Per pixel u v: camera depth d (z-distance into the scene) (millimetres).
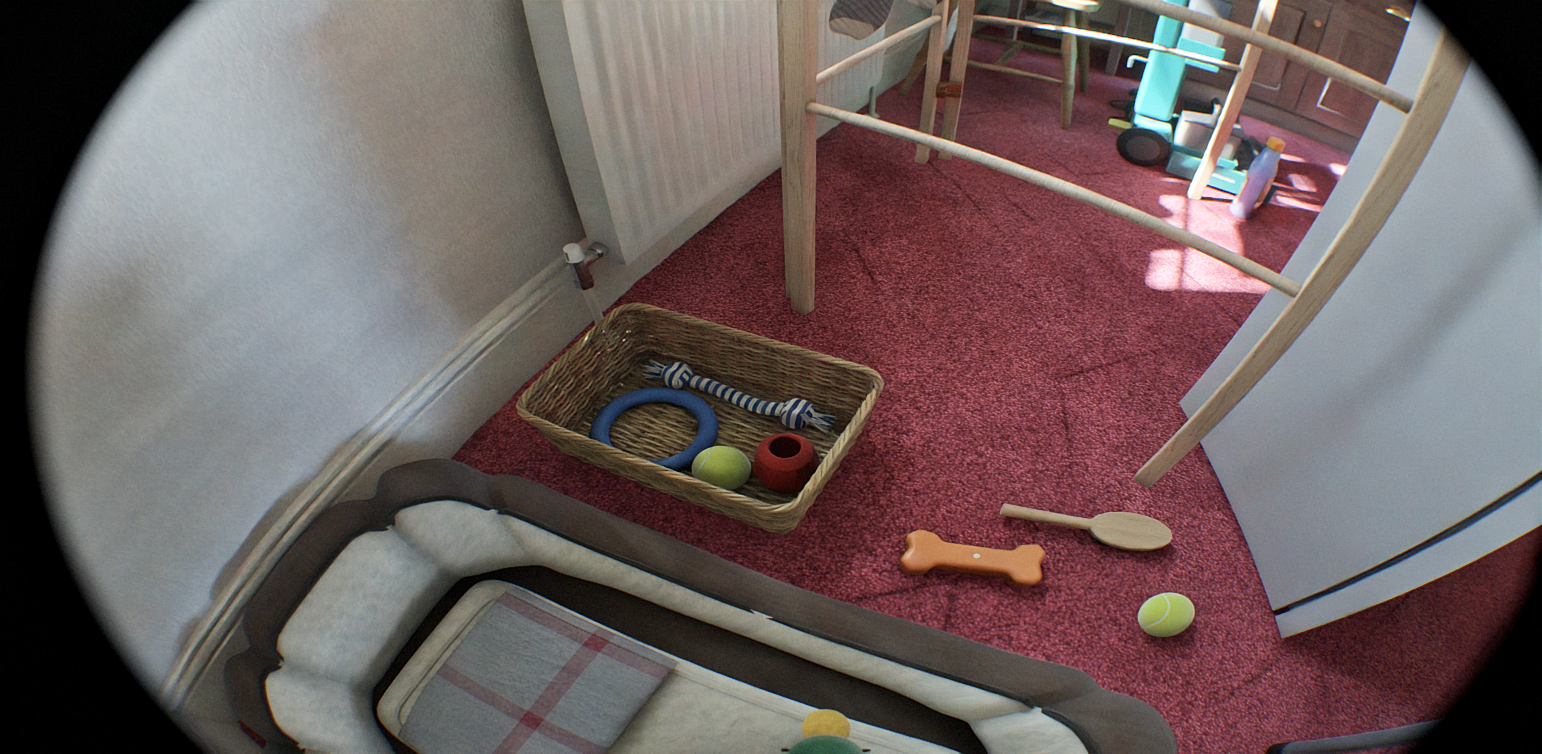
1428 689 509
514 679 511
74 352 300
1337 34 1297
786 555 747
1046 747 428
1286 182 1430
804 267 928
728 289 1067
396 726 484
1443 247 380
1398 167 325
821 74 758
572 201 860
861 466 834
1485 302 342
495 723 473
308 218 500
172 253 372
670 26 692
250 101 370
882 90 1630
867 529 771
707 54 789
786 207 880
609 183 767
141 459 393
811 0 564
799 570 733
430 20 487
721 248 1143
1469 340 367
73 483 313
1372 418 503
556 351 957
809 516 784
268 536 567
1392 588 444
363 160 526
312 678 462
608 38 621
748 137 1012
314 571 502
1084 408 896
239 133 379
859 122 661
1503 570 617
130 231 321
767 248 1142
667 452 840
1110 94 1759
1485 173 304
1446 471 397
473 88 598
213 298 434
